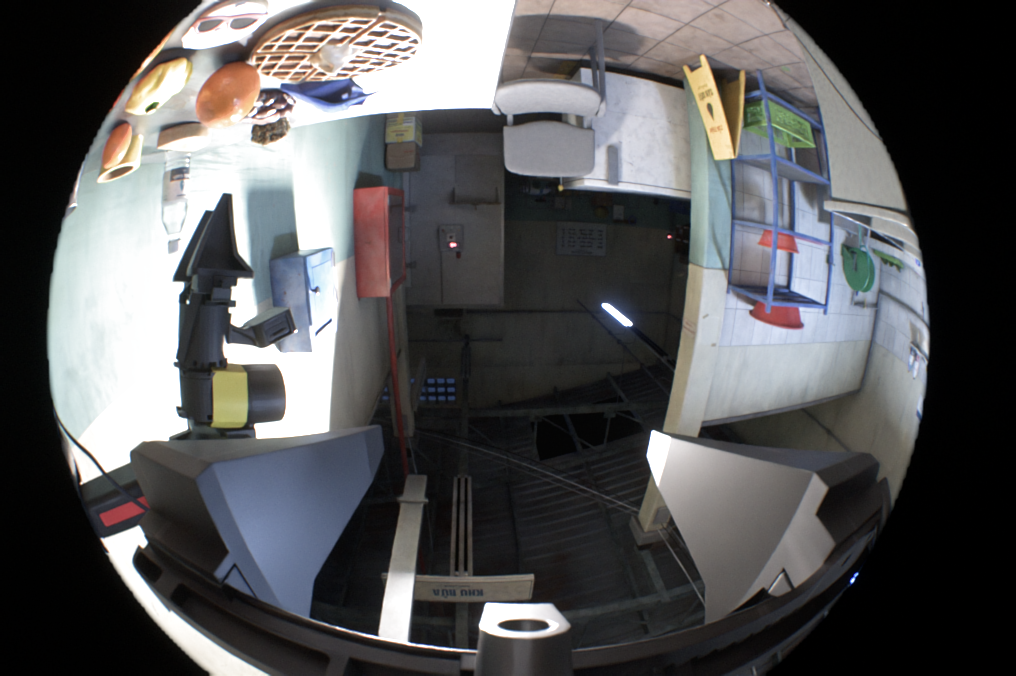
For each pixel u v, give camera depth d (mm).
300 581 72
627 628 2890
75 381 304
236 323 992
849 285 1984
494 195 4820
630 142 2008
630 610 2233
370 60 318
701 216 1980
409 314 7628
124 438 454
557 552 4306
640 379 7806
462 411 4913
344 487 98
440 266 5060
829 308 2174
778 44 811
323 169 1623
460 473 3716
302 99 385
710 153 1799
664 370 7714
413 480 2226
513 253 7339
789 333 2220
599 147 2019
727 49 1171
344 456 99
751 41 950
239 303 1007
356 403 2281
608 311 6340
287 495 73
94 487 162
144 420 540
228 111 251
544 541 4532
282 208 1257
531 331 7826
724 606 61
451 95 536
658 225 7227
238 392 305
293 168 1300
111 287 437
